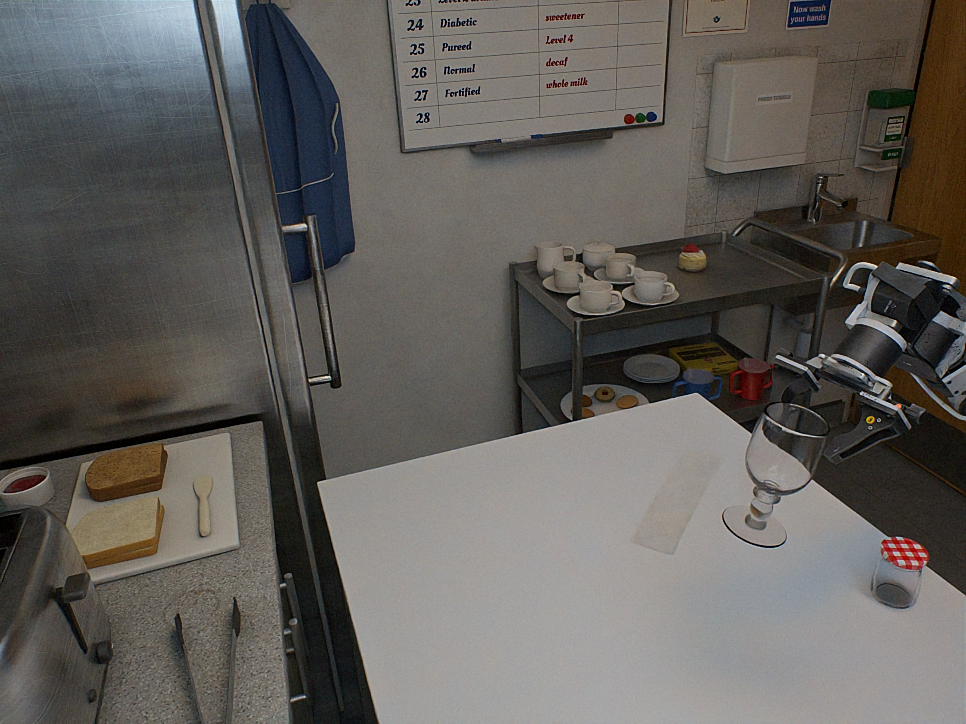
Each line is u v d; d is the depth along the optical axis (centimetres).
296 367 133.9
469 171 201.6
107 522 103.1
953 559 219.5
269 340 131.4
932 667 89.0
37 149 107.4
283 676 82.6
